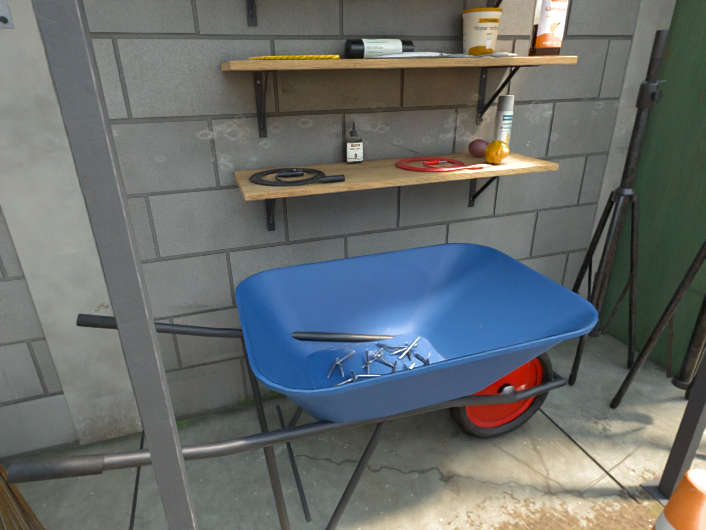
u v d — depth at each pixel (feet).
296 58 3.433
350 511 4.243
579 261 6.500
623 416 5.334
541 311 4.086
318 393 2.851
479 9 4.259
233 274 4.894
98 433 5.074
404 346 4.581
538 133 5.469
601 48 5.300
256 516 4.214
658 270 6.040
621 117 5.754
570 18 5.033
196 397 5.326
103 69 3.836
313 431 3.310
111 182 1.749
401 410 3.608
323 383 4.141
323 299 4.724
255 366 3.114
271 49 4.200
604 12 5.139
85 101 1.624
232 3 3.956
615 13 5.189
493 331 4.302
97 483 4.592
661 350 6.165
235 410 5.530
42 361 4.594
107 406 4.986
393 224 5.293
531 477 4.561
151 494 4.458
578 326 3.648
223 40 4.040
